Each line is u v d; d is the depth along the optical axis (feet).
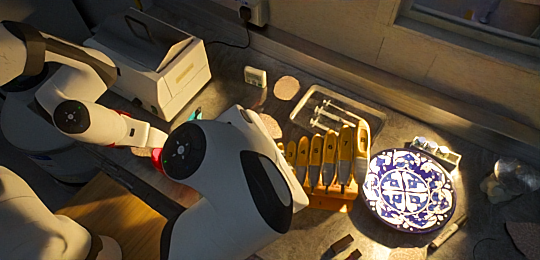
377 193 3.151
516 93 3.074
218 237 1.335
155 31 3.465
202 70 3.781
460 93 3.375
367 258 2.923
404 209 3.091
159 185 3.353
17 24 1.992
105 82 2.583
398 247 2.946
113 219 3.253
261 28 4.078
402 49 3.363
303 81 3.971
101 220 3.254
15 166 7.015
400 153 3.305
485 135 3.311
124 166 3.480
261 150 1.633
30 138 4.996
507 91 3.103
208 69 3.872
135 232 3.179
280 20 3.971
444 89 3.440
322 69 3.857
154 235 3.156
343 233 3.038
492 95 3.209
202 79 3.860
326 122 3.654
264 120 3.688
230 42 4.354
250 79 3.909
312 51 3.849
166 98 3.471
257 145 1.620
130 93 3.649
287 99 3.823
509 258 2.890
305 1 3.579
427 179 3.208
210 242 1.347
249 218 1.287
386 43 3.411
